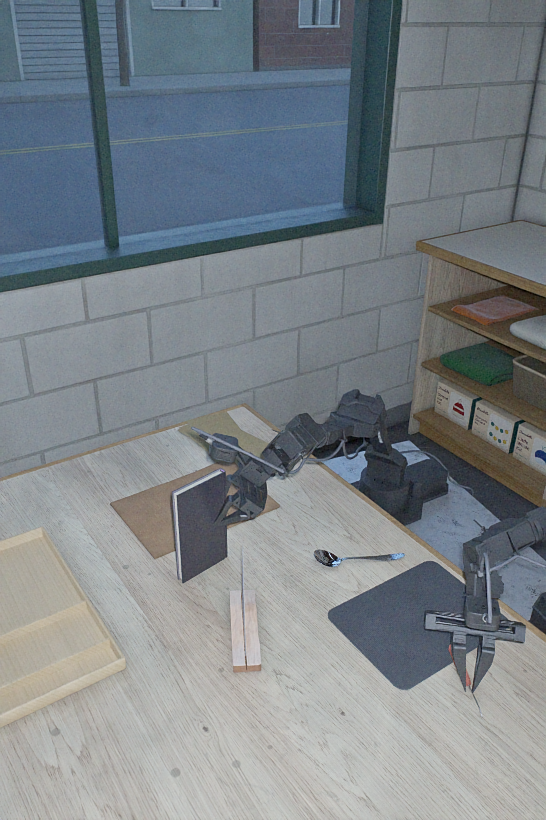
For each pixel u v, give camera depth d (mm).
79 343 2263
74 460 1691
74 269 2156
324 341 2856
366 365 3052
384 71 2502
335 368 2954
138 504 1542
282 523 1500
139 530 1467
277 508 1544
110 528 1477
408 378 3247
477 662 1140
